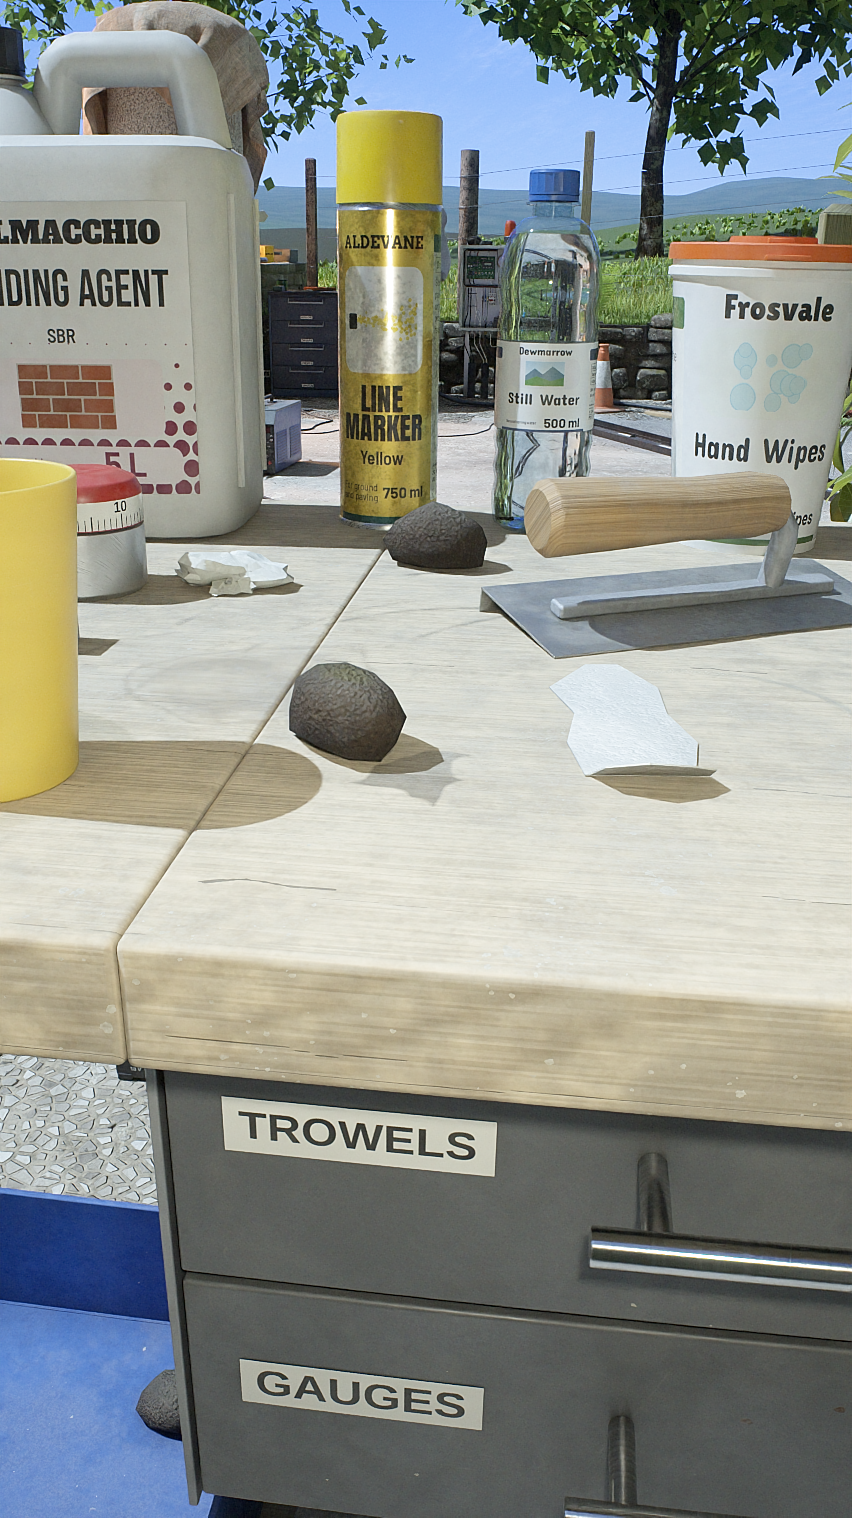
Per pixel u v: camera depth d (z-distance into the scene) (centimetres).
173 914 32.4
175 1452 86.3
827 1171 37.4
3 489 40.8
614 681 50.3
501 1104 38.0
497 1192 39.3
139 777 40.8
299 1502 46.6
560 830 37.5
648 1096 30.7
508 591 59.3
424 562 67.3
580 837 37.0
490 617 59.3
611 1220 39.2
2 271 68.2
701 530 56.1
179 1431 86.9
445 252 851.8
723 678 51.2
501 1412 43.2
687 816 38.5
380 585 64.8
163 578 65.7
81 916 32.3
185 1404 45.2
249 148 881.3
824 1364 40.4
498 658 53.3
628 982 29.7
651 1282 40.0
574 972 30.1
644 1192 36.5
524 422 74.3
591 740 44.2
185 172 66.0
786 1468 42.5
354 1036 31.1
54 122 69.8
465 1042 30.8
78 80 69.3
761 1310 39.9
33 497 35.5
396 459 76.0
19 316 69.1
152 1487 83.7
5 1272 97.6
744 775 41.6
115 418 70.9
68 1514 81.7
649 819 38.3
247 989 31.0
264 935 31.5
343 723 41.0
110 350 69.4
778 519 57.3
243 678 50.4
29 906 32.7
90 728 45.0
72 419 71.1
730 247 65.7
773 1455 42.4
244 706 47.3
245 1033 31.6
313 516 81.5
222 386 71.3
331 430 746.4
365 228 71.1
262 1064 31.9
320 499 536.2
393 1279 41.4
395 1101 38.5
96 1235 94.6
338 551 72.0
